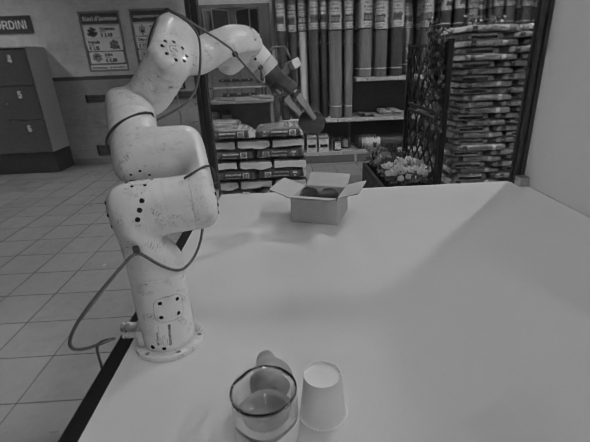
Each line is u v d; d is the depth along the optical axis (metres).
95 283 2.616
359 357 0.705
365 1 4.756
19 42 5.248
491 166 3.155
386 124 5.846
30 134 5.258
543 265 0.985
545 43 1.411
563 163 1.363
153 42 0.744
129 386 0.661
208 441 0.559
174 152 0.685
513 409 0.591
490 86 2.929
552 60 1.392
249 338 0.765
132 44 5.323
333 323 0.799
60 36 5.246
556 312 0.806
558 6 1.348
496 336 0.744
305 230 1.240
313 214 1.277
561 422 0.567
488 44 2.798
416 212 1.349
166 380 0.670
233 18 5.247
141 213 0.621
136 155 0.668
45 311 2.334
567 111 1.331
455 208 1.371
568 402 0.599
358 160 5.444
